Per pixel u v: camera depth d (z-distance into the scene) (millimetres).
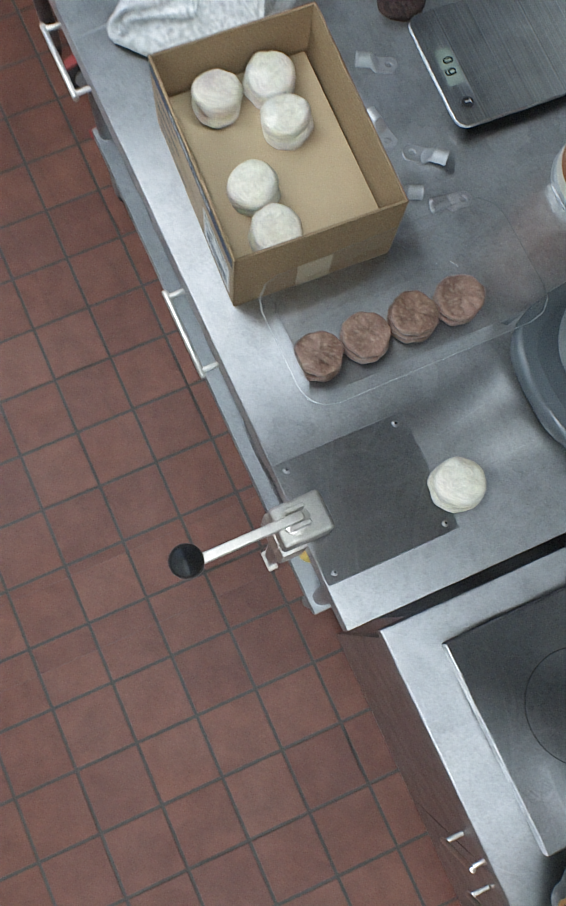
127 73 970
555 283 923
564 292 886
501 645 932
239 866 1639
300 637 1731
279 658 1720
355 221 814
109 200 1923
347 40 982
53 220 1911
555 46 956
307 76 919
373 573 856
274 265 844
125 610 1736
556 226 937
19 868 1634
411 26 959
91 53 975
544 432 889
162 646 1722
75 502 1780
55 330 1858
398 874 1640
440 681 953
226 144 902
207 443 1810
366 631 1346
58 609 1735
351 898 1630
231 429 1558
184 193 940
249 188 852
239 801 1663
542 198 944
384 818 1662
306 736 1691
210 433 1816
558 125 963
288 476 873
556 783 904
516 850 918
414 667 956
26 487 1786
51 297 1873
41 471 1793
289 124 865
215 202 889
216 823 1655
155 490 1788
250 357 902
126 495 1785
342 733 1692
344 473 874
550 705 920
